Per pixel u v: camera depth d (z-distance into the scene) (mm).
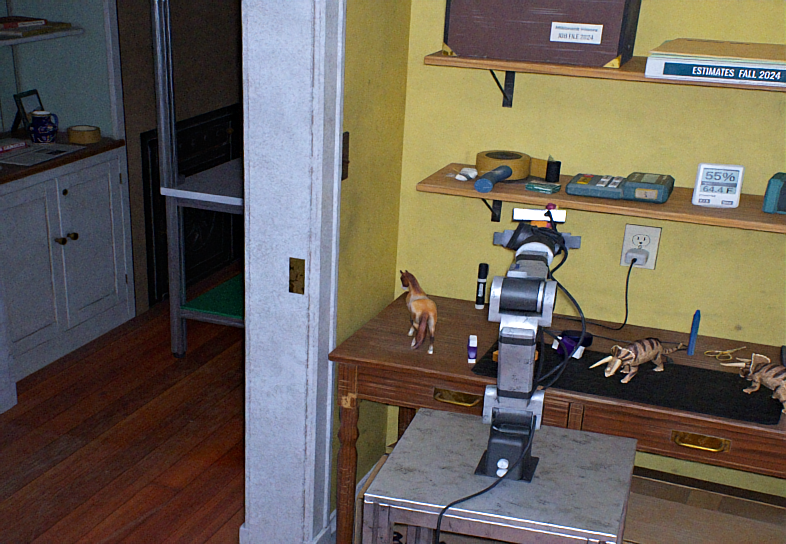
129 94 3920
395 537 2564
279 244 2255
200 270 4635
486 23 2244
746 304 2494
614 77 2173
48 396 3595
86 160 3776
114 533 2876
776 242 2419
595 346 2442
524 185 2408
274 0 2054
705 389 2246
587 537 1795
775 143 2340
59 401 3563
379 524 1887
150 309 4326
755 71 2041
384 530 1889
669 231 2484
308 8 2039
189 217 4444
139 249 4176
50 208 3655
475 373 2280
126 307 4182
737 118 2344
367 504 1876
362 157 2398
